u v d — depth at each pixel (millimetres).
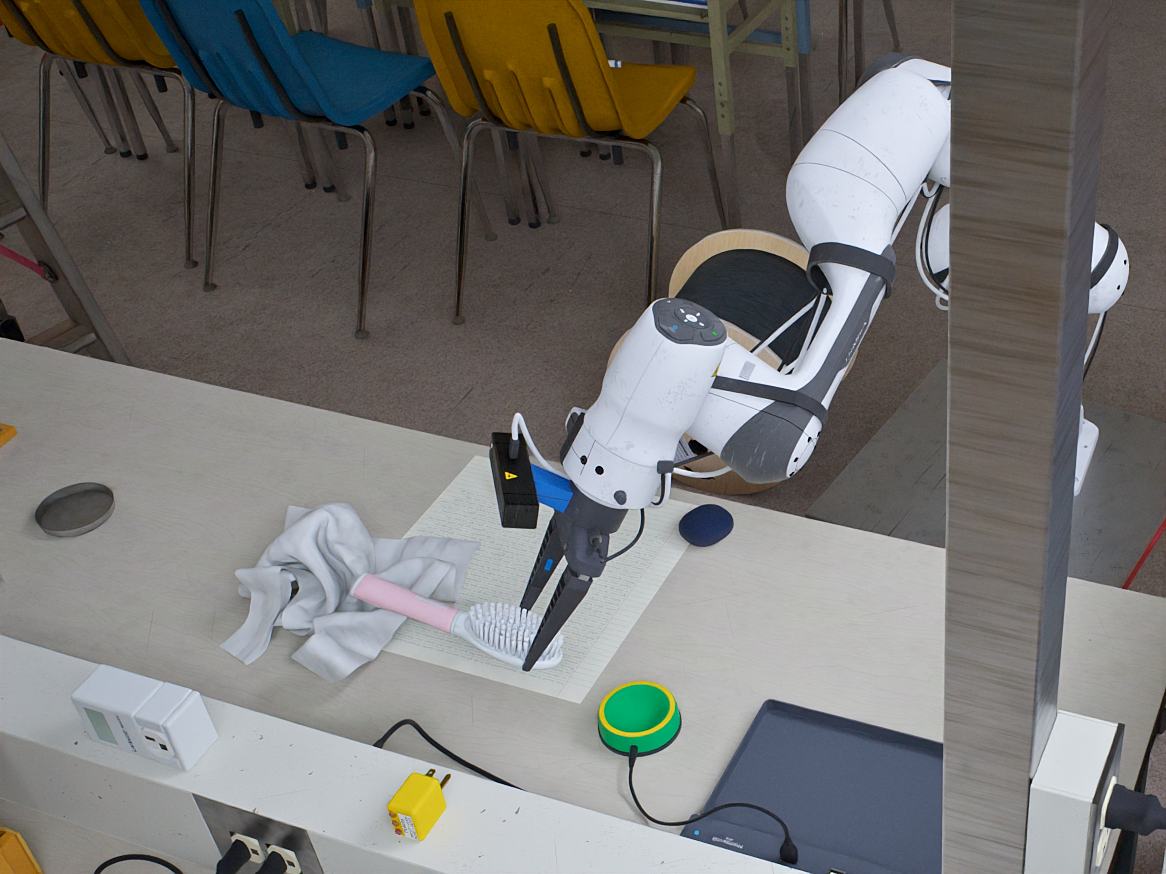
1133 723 1569
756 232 3006
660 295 3589
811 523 1803
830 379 1453
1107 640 1657
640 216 3861
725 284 2933
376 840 1314
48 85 3725
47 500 1830
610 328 3489
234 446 1923
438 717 1582
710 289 2926
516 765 1534
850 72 4466
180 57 3321
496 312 3544
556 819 1330
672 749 1548
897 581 1729
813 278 1528
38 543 1789
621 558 1760
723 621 1684
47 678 1458
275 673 1630
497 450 1414
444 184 3998
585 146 4077
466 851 1305
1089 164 750
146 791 1383
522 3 2957
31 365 2061
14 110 4372
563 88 3110
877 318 3509
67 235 3835
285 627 1660
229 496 1849
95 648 1659
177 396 2003
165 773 1370
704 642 1660
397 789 1355
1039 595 893
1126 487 2121
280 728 1409
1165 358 3383
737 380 1425
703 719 1578
